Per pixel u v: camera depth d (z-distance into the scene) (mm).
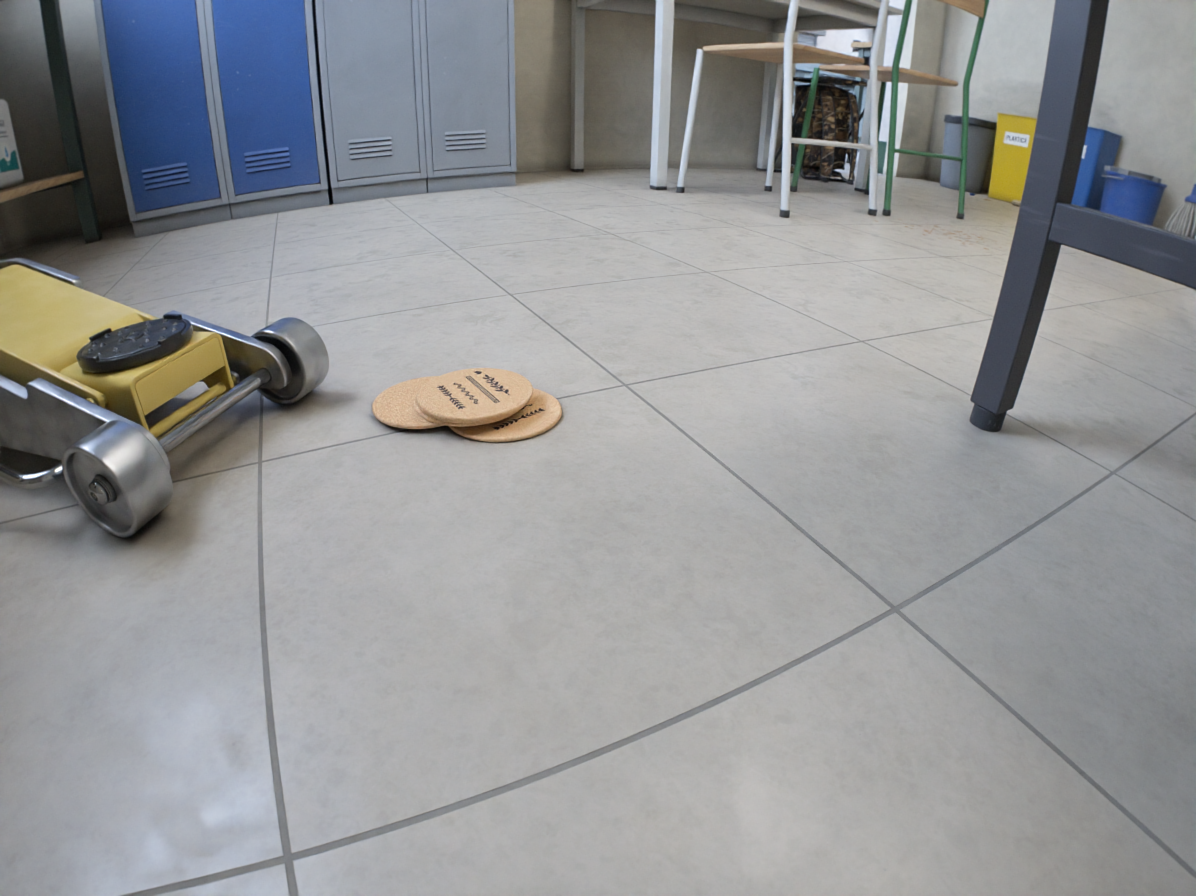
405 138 1714
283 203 1651
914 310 838
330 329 722
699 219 1408
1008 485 439
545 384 582
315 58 1486
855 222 1528
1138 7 1948
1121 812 204
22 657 267
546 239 1164
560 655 303
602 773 245
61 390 376
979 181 2876
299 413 528
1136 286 1191
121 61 1247
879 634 312
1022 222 434
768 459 470
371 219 1431
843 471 456
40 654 271
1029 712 258
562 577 354
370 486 431
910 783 233
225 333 500
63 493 407
